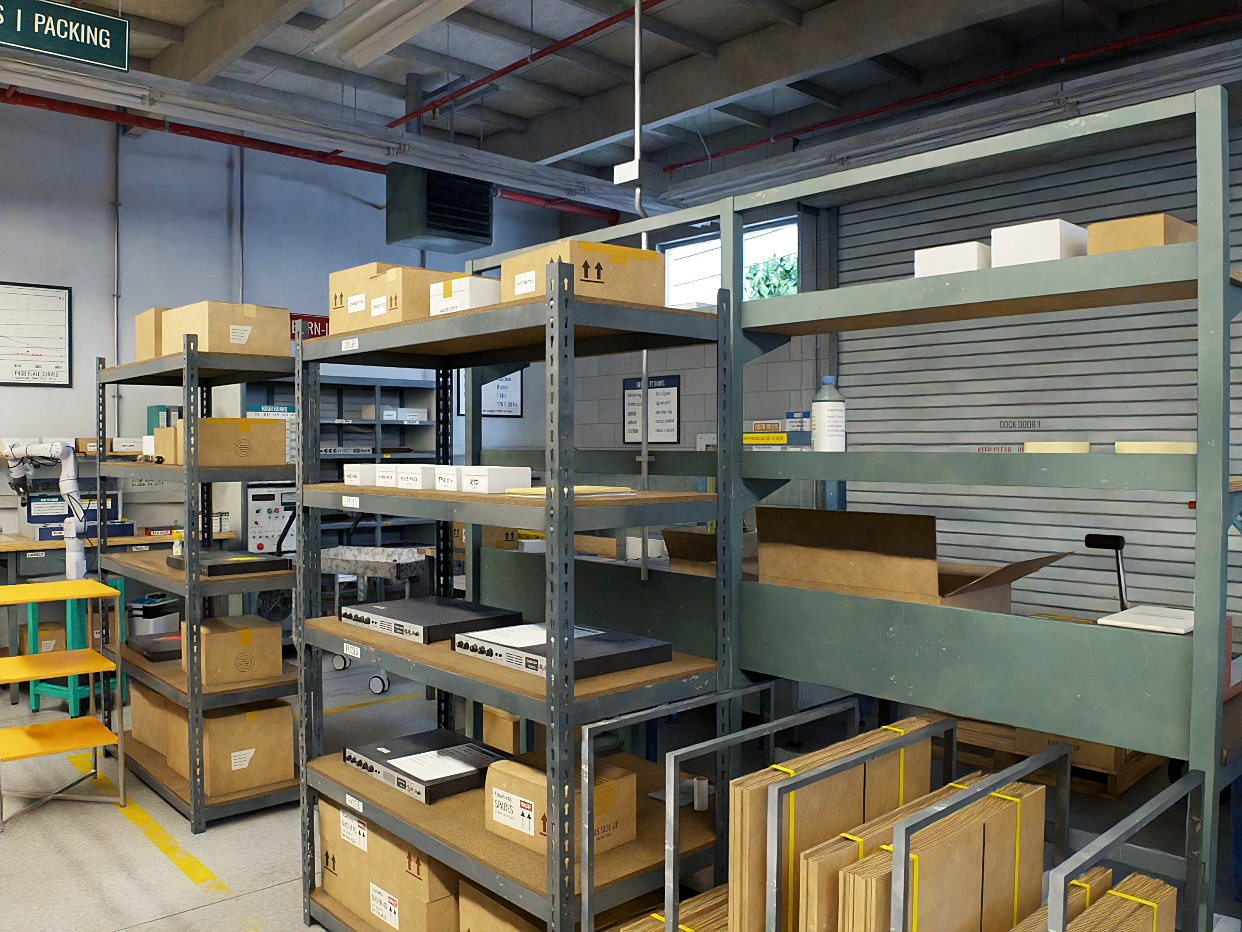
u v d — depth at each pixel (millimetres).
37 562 5359
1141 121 1798
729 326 2314
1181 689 1787
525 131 7081
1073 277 1930
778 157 5389
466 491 2403
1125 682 1862
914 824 1456
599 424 8407
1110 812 3765
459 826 2394
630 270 2175
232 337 3717
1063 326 5415
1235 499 1828
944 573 2983
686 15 5338
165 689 3768
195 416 3545
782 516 2879
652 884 2177
